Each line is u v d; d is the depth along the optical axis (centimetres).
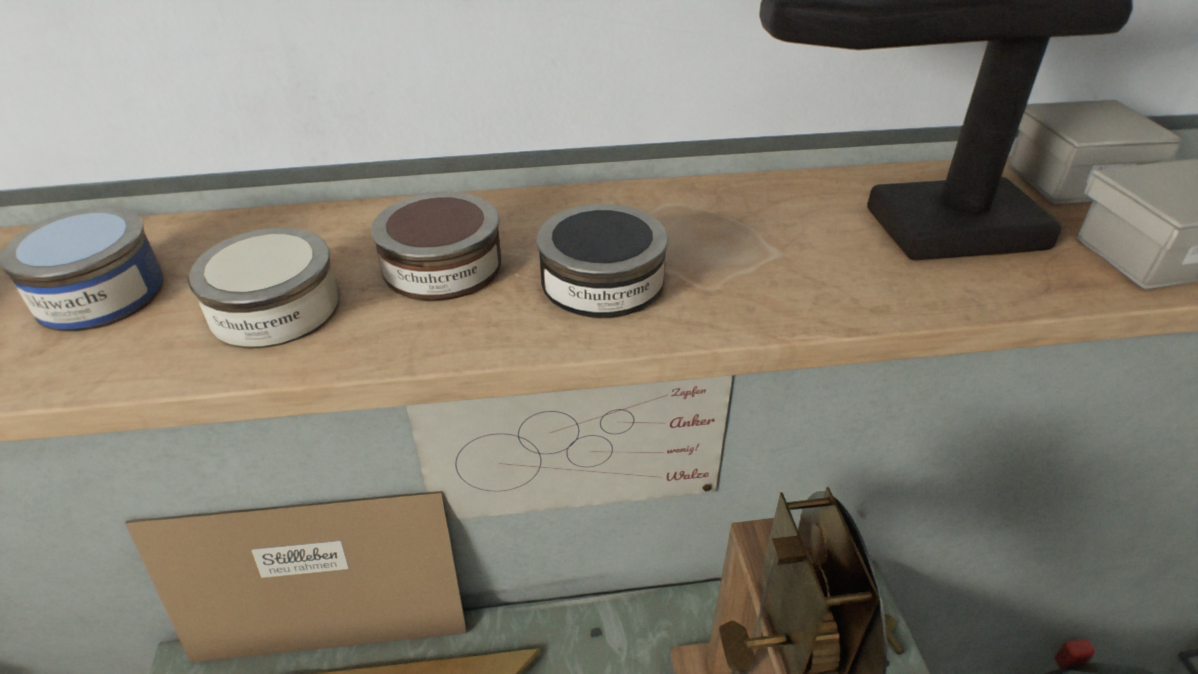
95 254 40.3
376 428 68.9
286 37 46.8
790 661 53.2
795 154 56.3
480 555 83.0
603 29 48.9
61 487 68.7
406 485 74.3
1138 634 119.3
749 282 44.5
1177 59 55.2
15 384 38.2
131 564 76.9
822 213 50.7
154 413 37.6
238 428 66.8
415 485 74.4
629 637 84.6
